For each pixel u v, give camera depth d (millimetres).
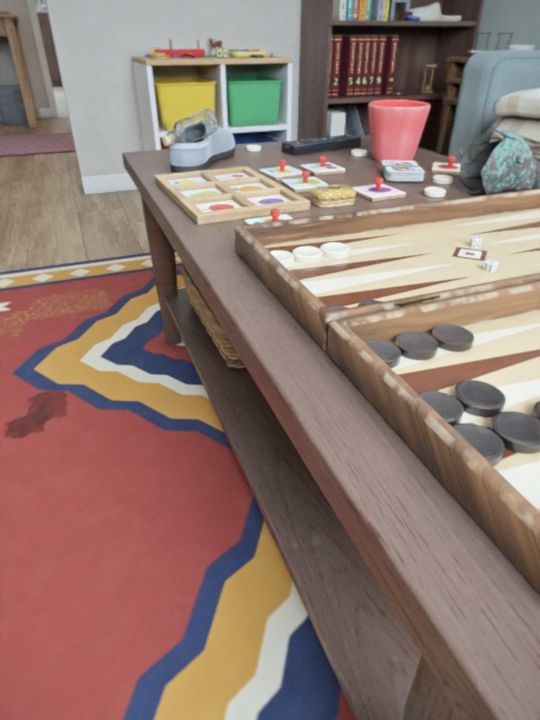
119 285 1502
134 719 552
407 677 465
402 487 266
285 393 336
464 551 233
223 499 813
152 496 818
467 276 482
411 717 301
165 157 975
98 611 655
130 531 760
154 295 1445
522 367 351
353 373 340
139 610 656
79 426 963
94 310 1366
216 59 1946
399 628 503
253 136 2490
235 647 617
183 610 656
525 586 219
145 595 674
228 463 881
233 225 630
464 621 206
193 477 853
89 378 1097
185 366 1137
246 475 686
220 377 871
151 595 674
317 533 599
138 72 2077
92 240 1849
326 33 2148
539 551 210
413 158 969
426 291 454
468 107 1562
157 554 727
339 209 687
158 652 612
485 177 713
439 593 216
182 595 674
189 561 717
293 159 960
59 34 2048
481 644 198
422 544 237
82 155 2303
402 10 2467
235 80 2330
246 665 599
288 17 2320
